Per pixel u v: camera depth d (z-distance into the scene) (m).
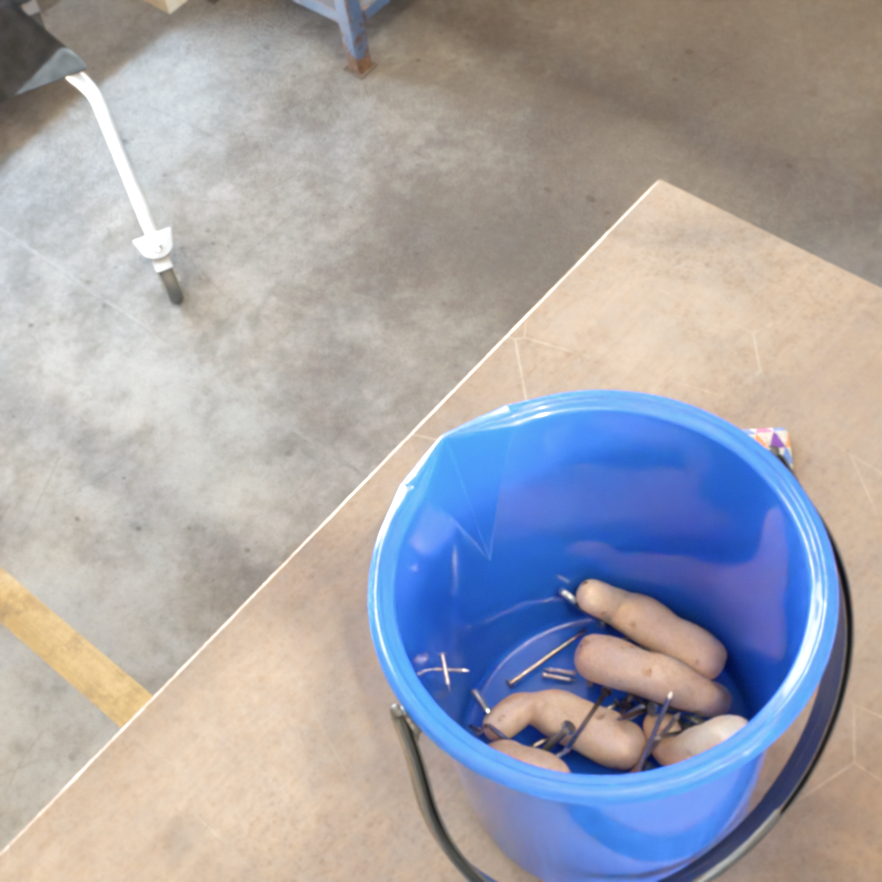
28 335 2.414
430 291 2.359
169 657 2.041
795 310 1.271
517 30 2.688
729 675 1.075
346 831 1.057
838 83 2.509
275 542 2.126
